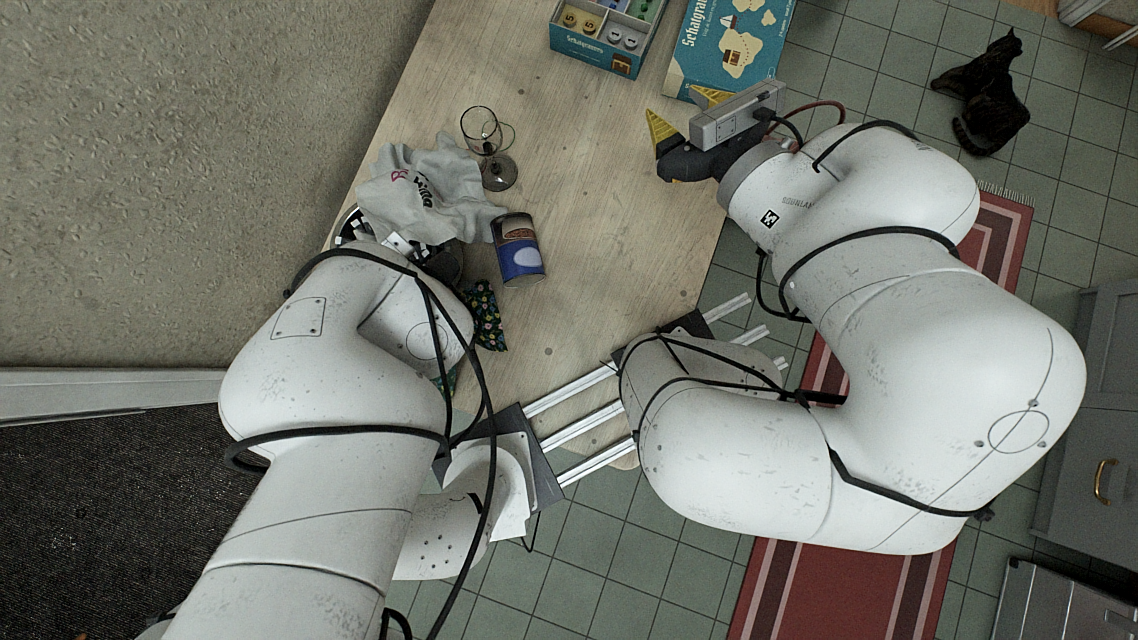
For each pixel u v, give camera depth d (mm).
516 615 1340
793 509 202
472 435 664
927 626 1347
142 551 1350
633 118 763
